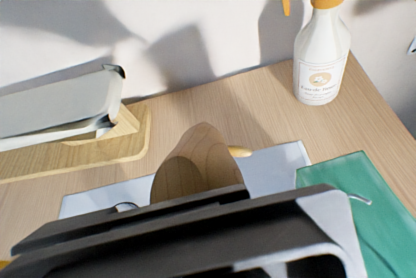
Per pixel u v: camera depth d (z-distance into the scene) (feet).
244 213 0.243
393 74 1.750
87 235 0.300
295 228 0.213
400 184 0.973
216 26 1.305
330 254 0.209
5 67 1.402
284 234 0.208
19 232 1.348
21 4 1.143
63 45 1.315
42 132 1.149
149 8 1.195
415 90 1.924
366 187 0.544
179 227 0.243
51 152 1.547
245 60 1.510
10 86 1.513
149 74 1.528
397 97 1.973
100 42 1.320
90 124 1.088
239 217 0.244
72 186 1.416
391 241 0.486
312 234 0.199
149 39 1.330
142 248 0.239
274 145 1.202
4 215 1.439
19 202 1.461
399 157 1.024
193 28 1.302
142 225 0.262
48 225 0.336
